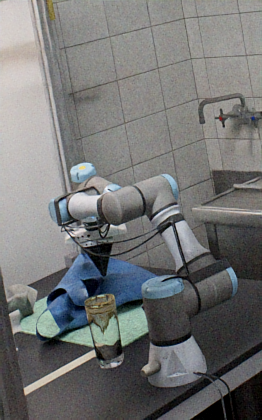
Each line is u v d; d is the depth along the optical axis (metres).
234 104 3.769
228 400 3.758
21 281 3.008
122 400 2.142
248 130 3.747
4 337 1.819
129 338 2.465
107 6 3.576
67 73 3.427
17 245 3.005
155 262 3.672
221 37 3.752
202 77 3.849
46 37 3.093
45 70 3.102
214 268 2.274
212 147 3.880
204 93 3.857
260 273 2.899
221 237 2.974
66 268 3.122
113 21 3.592
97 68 3.525
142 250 3.629
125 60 3.623
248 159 3.772
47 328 2.624
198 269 2.265
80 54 3.473
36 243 3.056
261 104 3.684
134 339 2.455
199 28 3.818
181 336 2.184
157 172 3.706
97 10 3.541
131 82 3.638
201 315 2.549
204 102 3.503
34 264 3.046
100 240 2.654
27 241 3.032
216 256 3.000
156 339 2.185
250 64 3.684
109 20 3.579
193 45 3.850
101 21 3.552
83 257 2.765
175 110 3.792
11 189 3.001
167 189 2.363
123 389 2.195
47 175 3.102
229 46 3.734
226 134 3.821
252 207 2.892
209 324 2.481
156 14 3.750
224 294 2.269
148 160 3.678
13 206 3.003
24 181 3.038
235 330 2.417
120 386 2.212
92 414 2.100
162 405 2.088
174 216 2.326
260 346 2.323
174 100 3.792
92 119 3.495
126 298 2.632
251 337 2.360
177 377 2.164
